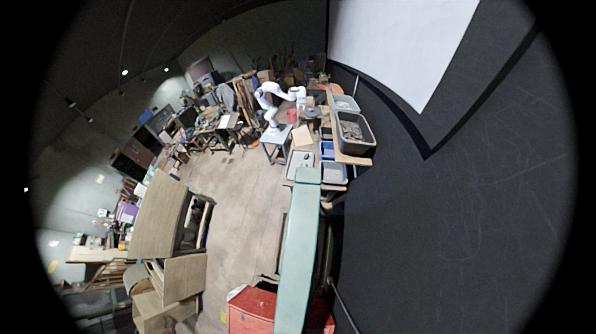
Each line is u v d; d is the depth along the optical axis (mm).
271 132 1483
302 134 1314
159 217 424
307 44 2679
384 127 446
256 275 891
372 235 431
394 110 343
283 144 1419
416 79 152
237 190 1759
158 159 2501
